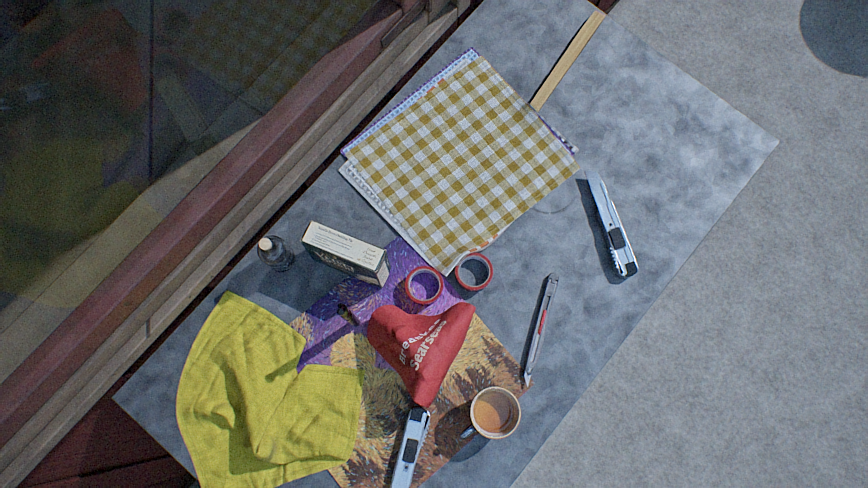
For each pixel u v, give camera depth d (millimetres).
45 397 774
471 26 1024
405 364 843
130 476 1242
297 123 823
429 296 928
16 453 799
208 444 885
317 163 911
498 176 964
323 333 916
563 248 948
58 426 817
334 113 881
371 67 884
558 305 930
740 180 972
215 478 876
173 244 777
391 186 960
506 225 949
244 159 800
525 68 1009
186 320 922
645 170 974
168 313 849
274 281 935
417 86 1002
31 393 741
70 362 765
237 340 909
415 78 1005
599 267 942
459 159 970
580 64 1011
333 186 966
